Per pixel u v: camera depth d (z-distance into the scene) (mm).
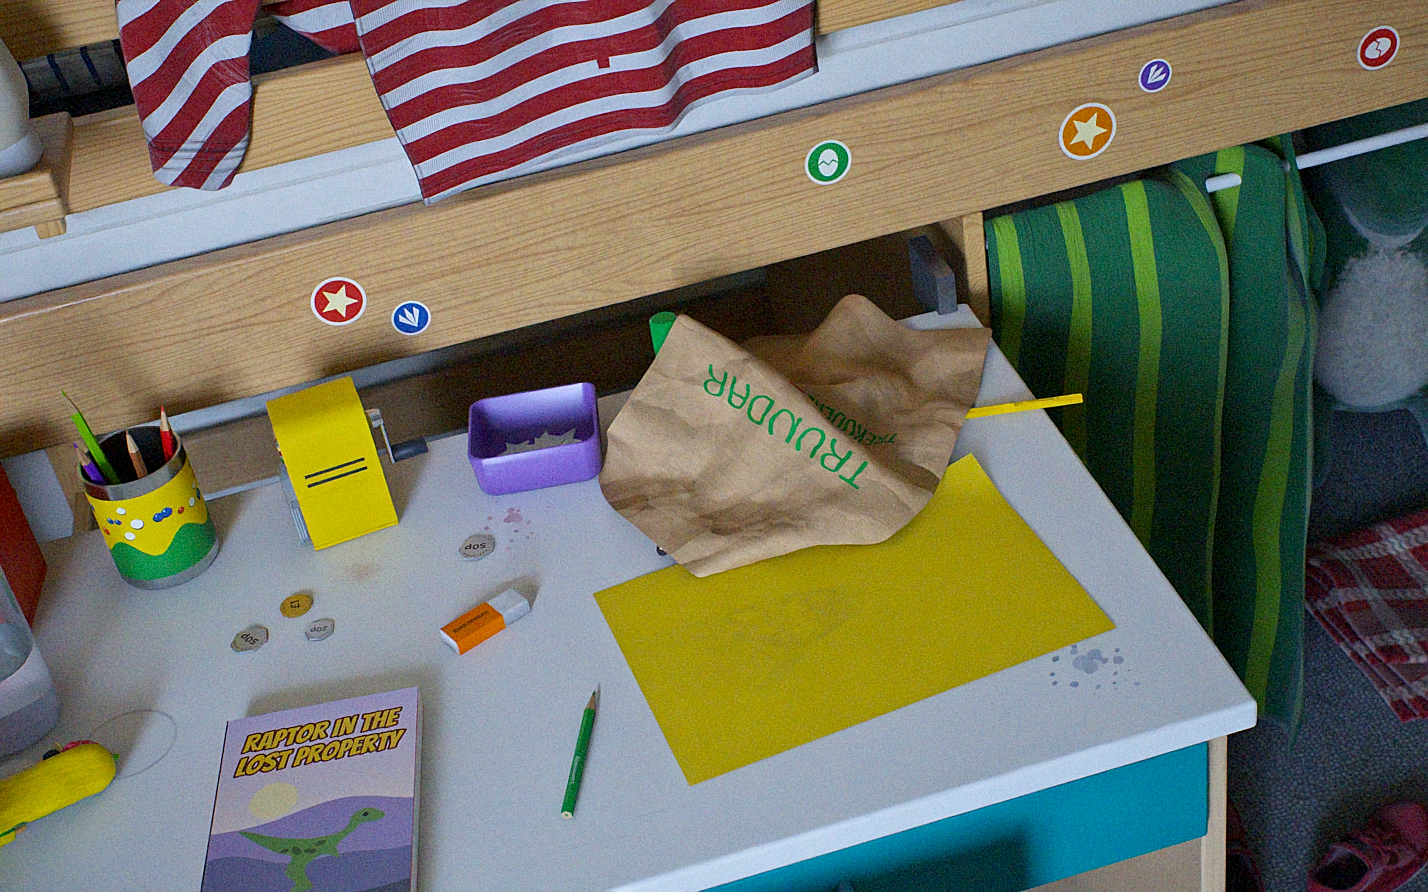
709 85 1444
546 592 1348
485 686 1276
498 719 1248
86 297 1424
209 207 1447
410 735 1223
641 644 1288
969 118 1529
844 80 1523
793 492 1363
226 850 1163
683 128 1510
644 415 1415
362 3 1340
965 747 1168
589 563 1369
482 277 1496
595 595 1337
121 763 1264
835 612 1287
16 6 1298
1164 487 1749
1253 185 1631
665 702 1238
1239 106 1587
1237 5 1554
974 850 1179
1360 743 2090
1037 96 1534
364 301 1481
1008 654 1229
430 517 1441
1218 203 1670
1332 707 2139
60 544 1481
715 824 1145
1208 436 1721
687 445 1415
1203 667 1196
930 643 1248
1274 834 2003
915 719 1194
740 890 1145
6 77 1230
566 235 1495
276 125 1390
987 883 1198
